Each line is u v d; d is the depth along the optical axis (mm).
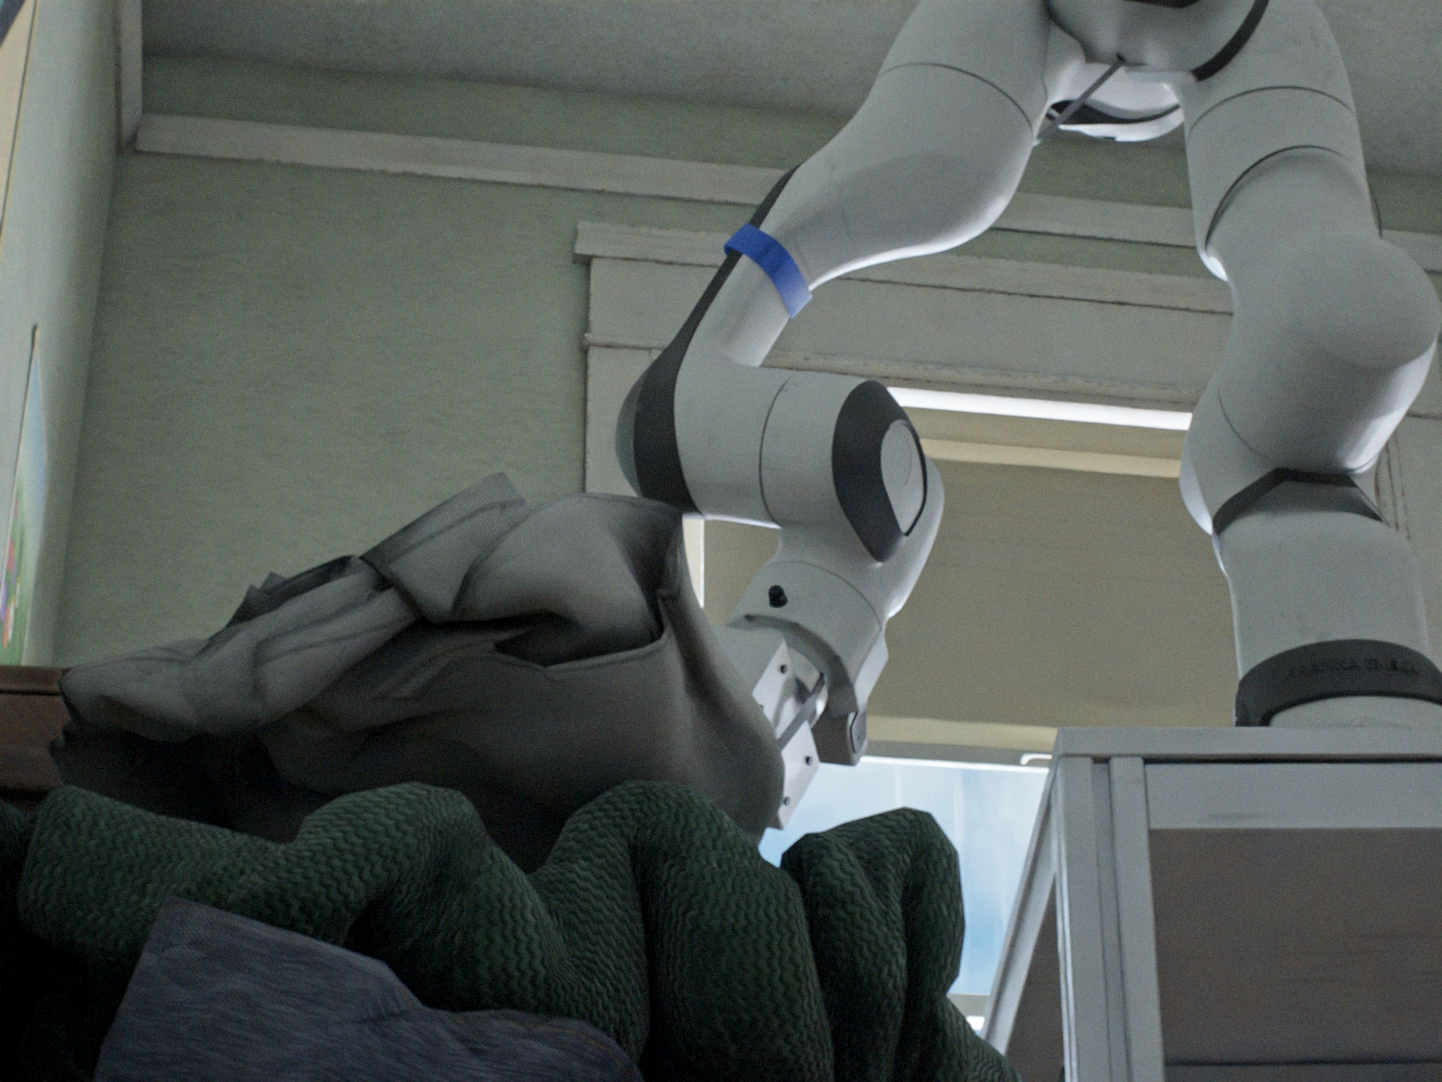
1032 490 3899
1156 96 1979
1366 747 1434
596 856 948
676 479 1825
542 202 3942
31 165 2810
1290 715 1657
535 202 3940
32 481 3061
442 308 3836
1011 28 1916
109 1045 837
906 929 975
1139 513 3906
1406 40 3942
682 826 952
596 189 3956
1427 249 4118
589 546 978
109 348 3729
